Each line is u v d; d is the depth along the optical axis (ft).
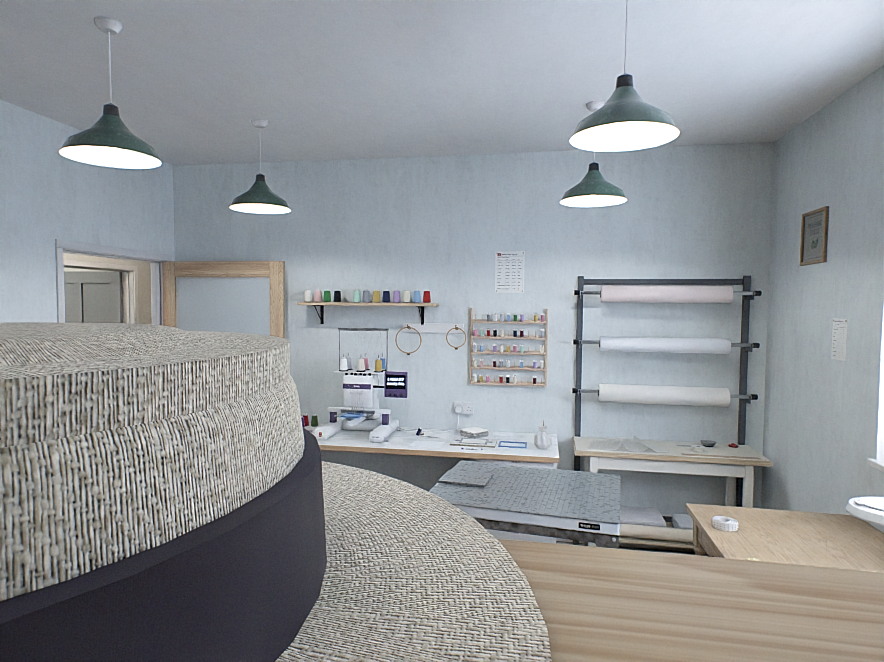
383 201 14.618
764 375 13.236
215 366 0.388
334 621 0.462
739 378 13.332
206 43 8.270
